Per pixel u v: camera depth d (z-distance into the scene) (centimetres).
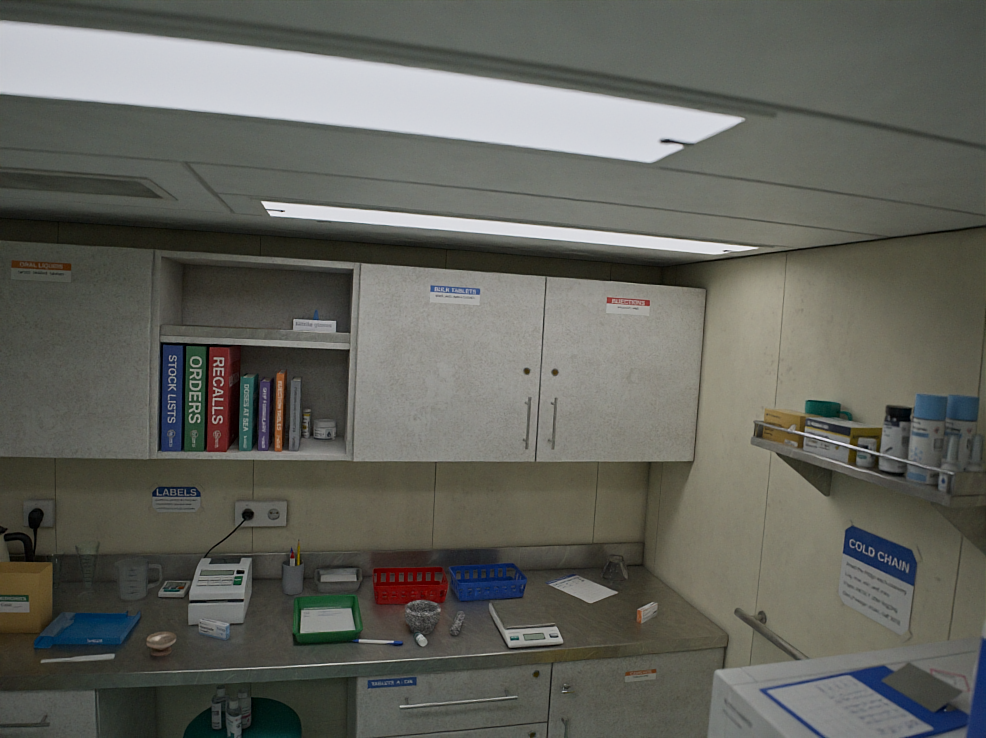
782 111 67.7
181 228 203.9
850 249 156.2
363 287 190.6
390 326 193.3
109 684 155.3
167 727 216.4
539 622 191.2
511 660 180.3
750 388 193.1
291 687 225.8
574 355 207.9
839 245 159.8
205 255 181.3
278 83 66.9
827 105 64.8
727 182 102.3
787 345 177.7
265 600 203.1
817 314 166.7
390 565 229.4
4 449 170.5
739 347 199.2
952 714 86.1
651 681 192.9
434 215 150.5
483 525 238.3
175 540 213.0
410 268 193.5
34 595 169.6
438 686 176.9
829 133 73.6
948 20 45.0
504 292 200.9
